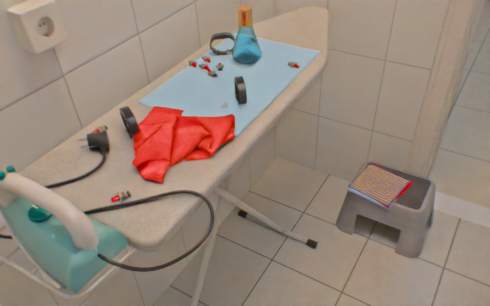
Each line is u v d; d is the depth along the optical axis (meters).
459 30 1.485
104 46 1.084
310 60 1.246
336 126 1.984
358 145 1.983
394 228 1.905
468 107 2.571
